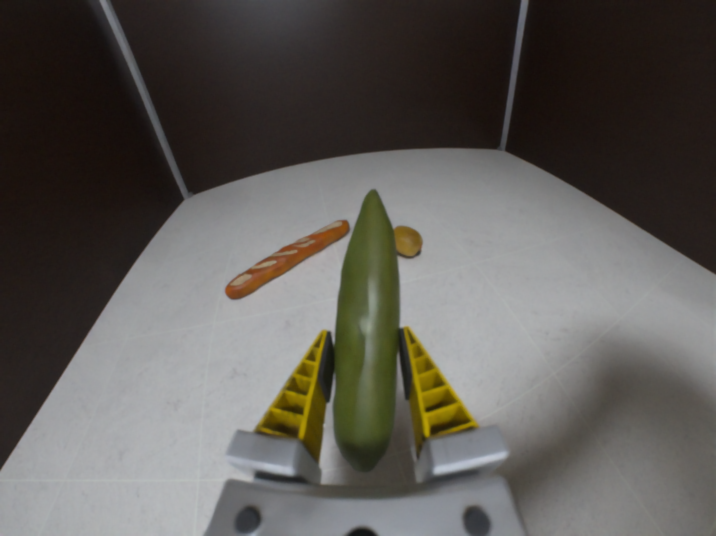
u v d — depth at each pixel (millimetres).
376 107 719
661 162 319
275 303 310
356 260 122
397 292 119
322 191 578
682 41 195
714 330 169
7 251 145
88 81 254
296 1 405
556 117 589
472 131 857
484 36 561
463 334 256
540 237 391
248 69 510
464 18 510
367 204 141
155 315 292
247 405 200
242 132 648
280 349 256
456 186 570
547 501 107
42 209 194
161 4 300
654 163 336
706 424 102
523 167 747
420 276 333
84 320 251
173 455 146
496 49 599
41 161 189
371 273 116
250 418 189
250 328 278
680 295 230
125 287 350
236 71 501
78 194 261
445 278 327
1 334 127
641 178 379
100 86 284
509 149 899
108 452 132
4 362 123
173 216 602
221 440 167
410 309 291
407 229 348
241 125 630
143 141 455
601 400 157
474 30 543
